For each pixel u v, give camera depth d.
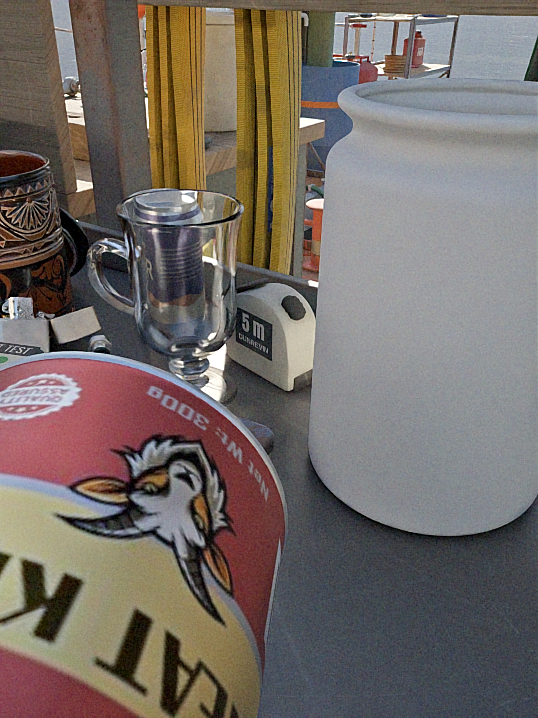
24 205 0.468
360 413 0.327
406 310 0.286
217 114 1.118
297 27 0.678
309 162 4.410
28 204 0.471
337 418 0.343
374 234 0.282
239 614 0.118
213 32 1.039
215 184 1.119
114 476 0.115
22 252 0.479
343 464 0.351
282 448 0.414
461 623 0.302
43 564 0.096
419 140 0.264
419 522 0.339
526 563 0.334
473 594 0.316
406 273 0.279
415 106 0.347
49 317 0.499
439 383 0.297
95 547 0.102
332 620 0.301
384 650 0.288
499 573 0.328
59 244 0.512
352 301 0.306
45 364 0.144
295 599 0.311
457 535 0.344
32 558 0.096
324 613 0.305
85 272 0.668
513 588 0.320
